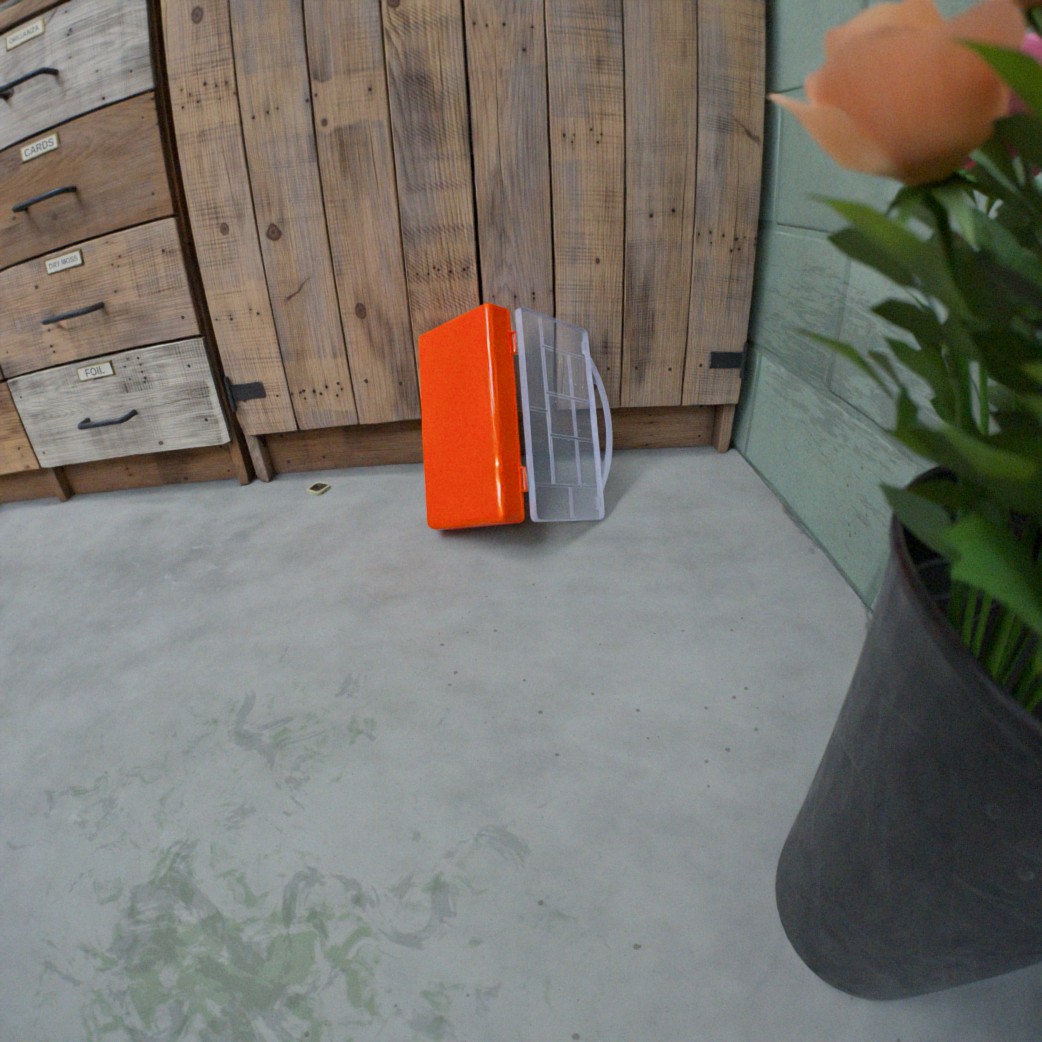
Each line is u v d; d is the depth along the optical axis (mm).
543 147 642
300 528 792
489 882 361
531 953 313
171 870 354
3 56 457
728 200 684
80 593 670
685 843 375
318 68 563
